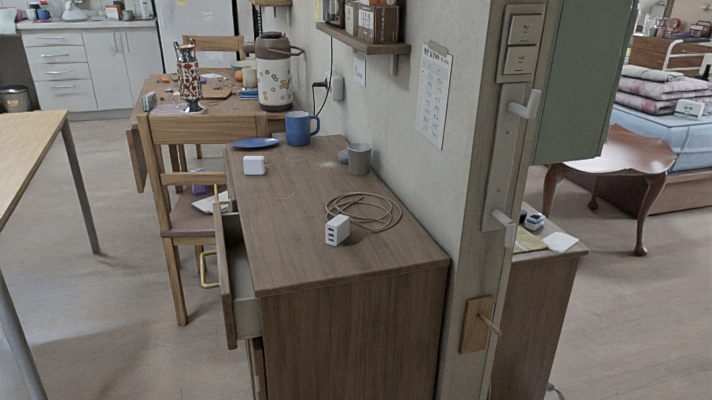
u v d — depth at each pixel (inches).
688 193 112.79
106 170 133.08
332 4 49.05
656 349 73.25
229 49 129.69
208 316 78.67
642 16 248.95
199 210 74.60
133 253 95.36
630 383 67.15
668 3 191.50
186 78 78.52
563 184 128.84
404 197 46.07
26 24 154.42
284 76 81.39
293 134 58.86
